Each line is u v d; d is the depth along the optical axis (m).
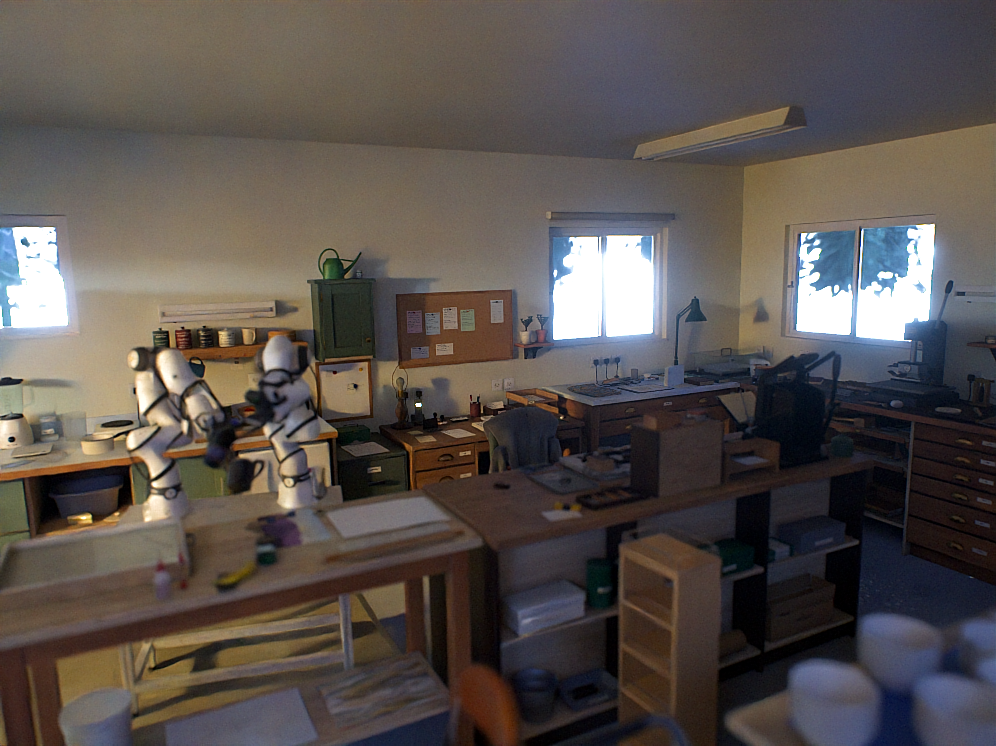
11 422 3.627
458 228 4.808
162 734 2.449
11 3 2.006
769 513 2.970
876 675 1.467
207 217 4.095
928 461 4.068
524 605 2.528
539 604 2.533
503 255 4.988
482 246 4.906
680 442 2.752
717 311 5.964
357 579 2.287
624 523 2.691
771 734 1.359
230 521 2.637
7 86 2.886
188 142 3.999
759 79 3.041
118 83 2.881
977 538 3.861
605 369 5.519
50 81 2.827
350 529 2.517
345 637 3.045
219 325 4.202
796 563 3.354
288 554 2.320
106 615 1.931
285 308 4.361
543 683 2.709
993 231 4.219
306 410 3.016
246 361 4.299
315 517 2.654
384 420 4.750
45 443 3.747
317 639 3.444
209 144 4.049
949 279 4.475
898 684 1.440
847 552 3.338
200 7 2.072
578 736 2.696
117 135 3.839
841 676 1.360
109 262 3.901
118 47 2.421
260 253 4.253
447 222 4.766
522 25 2.291
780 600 3.303
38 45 2.380
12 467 3.292
